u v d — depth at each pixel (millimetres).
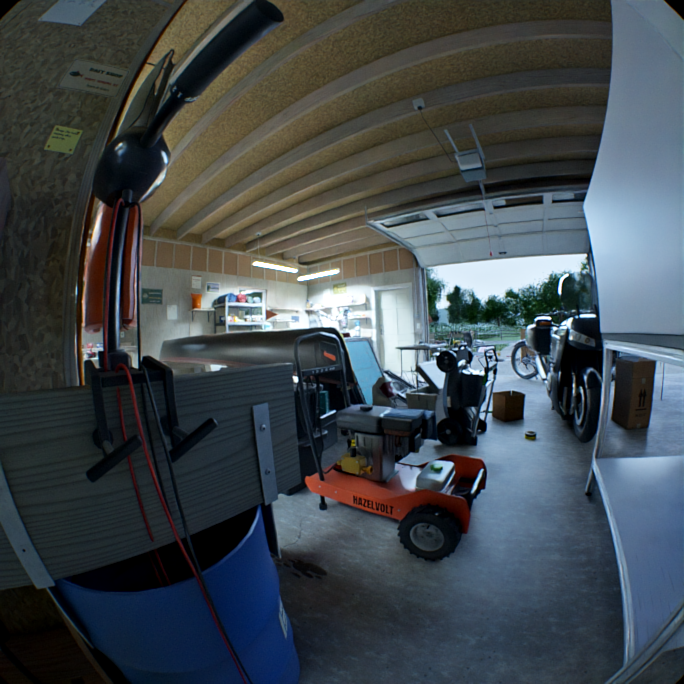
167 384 303
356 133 2487
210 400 384
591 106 1450
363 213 5215
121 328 741
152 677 163
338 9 1052
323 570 912
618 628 262
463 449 2052
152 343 4701
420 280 6221
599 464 976
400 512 1082
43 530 159
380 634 580
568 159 2563
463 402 2222
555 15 626
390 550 1021
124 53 416
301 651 514
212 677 211
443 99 1906
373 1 926
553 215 3440
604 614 351
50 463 191
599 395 1496
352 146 3031
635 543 420
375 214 5125
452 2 865
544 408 2803
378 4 913
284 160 3099
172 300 5035
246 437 433
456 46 1217
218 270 5915
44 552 148
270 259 7129
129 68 461
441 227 4499
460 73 1649
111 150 260
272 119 2349
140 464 289
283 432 498
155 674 166
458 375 2200
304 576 875
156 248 4671
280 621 390
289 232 5611
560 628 398
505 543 921
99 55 345
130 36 394
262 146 2879
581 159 2450
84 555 194
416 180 3882
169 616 205
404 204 4766
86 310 573
